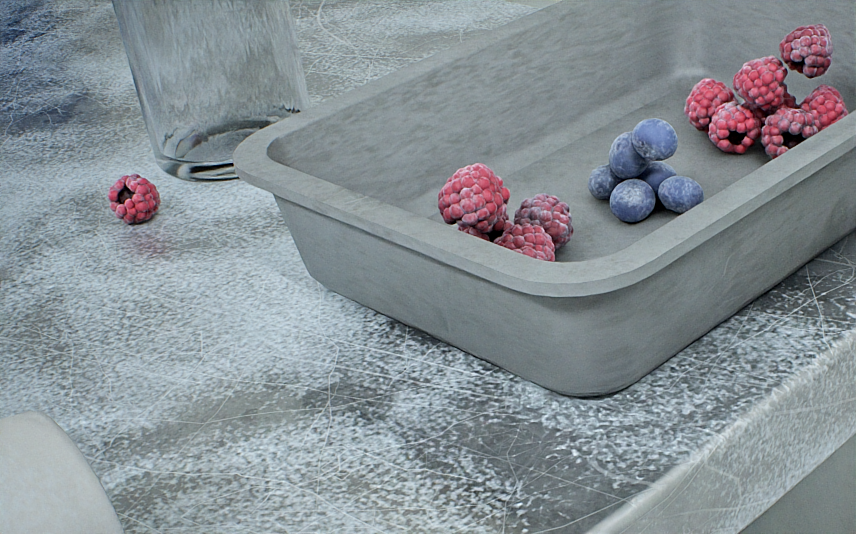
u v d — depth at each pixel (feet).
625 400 1.259
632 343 1.224
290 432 1.267
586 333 1.191
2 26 2.490
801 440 1.302
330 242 1.394
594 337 1.196
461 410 1.271
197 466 1.235
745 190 1.234
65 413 1.332
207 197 1.731
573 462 1.187
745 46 1.803
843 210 1.424
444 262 1.255
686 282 1.247
